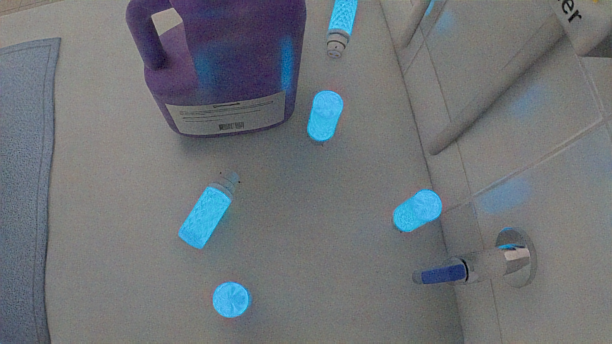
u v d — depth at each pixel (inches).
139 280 16.81
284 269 17.57
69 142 18.50
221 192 17.12
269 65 13.95
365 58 21.43
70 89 19.42
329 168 19.25
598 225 8.94
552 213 10.88
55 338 15.49
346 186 19.03
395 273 17.92
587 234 9.39
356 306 17.31
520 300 12.78
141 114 19.30
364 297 17.46
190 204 18.11
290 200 18.59
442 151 18.04
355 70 21.12
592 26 6.12
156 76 14.81
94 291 16.42
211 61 12.90
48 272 16.41
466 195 16.25
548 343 11.13
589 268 9.33
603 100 8.33
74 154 18.33
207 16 11.40
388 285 17.72
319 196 18.77
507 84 11.52
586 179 9.30
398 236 18.48
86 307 16.14
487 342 15.16
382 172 19.42
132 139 18.85
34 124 18.41
